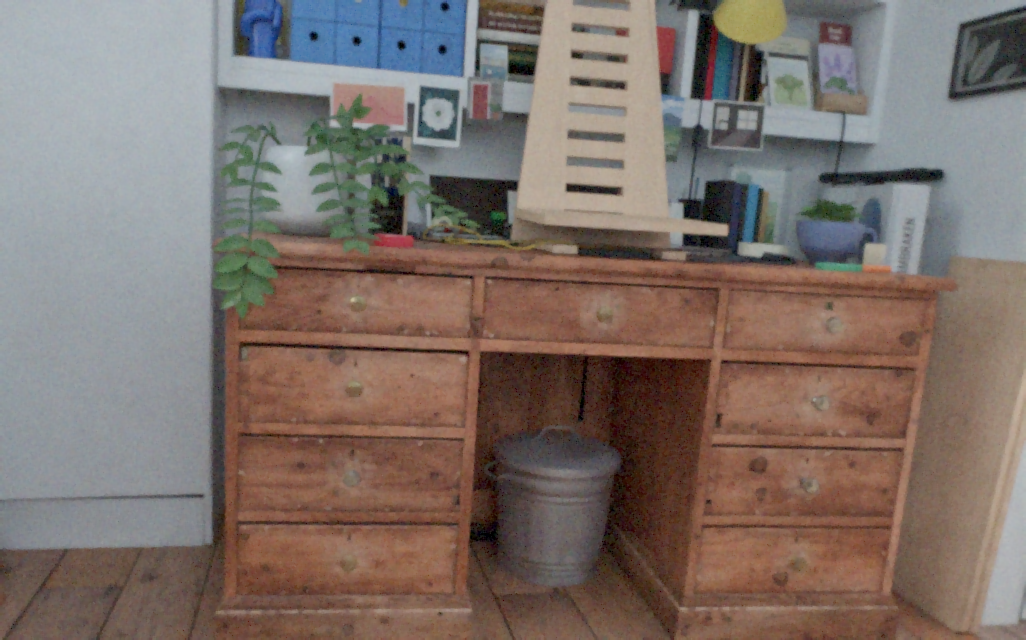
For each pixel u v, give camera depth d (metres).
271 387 1.465
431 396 1.507
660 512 1.797
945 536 1.830
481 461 2.133
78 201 1.758
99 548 1.930
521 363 2.097
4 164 1.710
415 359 1.490
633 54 1.795
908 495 1.949
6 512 1.876
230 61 1.853
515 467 1.839
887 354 1.616
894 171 2.007
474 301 1.484
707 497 1.621
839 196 2.081
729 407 1.591
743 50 2.091
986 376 1.760
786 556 1.670
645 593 1.826
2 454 1.817
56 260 1.769
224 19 1.834
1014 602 1.827
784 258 1.777
